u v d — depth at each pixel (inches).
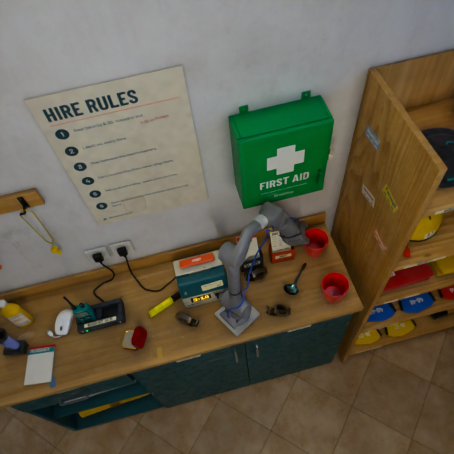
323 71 50.03
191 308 69.89
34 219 58.55
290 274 71.91
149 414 94.93
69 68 42.06
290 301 69.26
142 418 94.58
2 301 64.31
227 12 41.36
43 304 72.31
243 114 51.88
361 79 52.46
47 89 43.30
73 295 72.82
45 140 48.33
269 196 59.38
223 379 83.56
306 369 97.69
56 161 51.20
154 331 68.22
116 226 64.23
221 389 89.51
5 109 43.97
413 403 92.11
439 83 55.77
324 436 89.93
